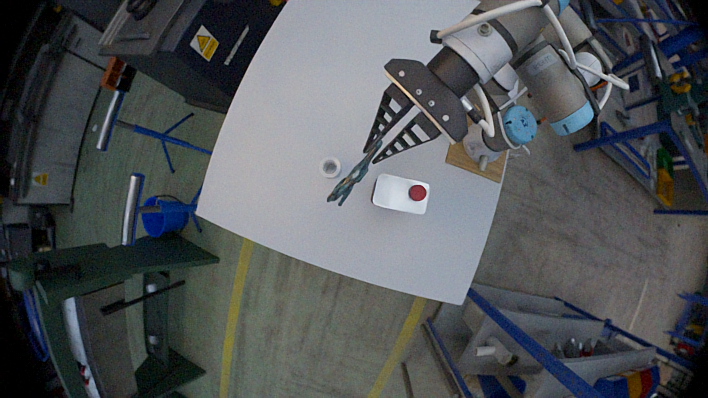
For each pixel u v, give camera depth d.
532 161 1.364
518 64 0.215
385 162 0.626
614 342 0.915
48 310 0.263
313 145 0.627
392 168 0.625
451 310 1.209
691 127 0.471
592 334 0.787
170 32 0.543
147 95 1.380
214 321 1.315
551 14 0.116
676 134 0.496
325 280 1.333
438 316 1.210
